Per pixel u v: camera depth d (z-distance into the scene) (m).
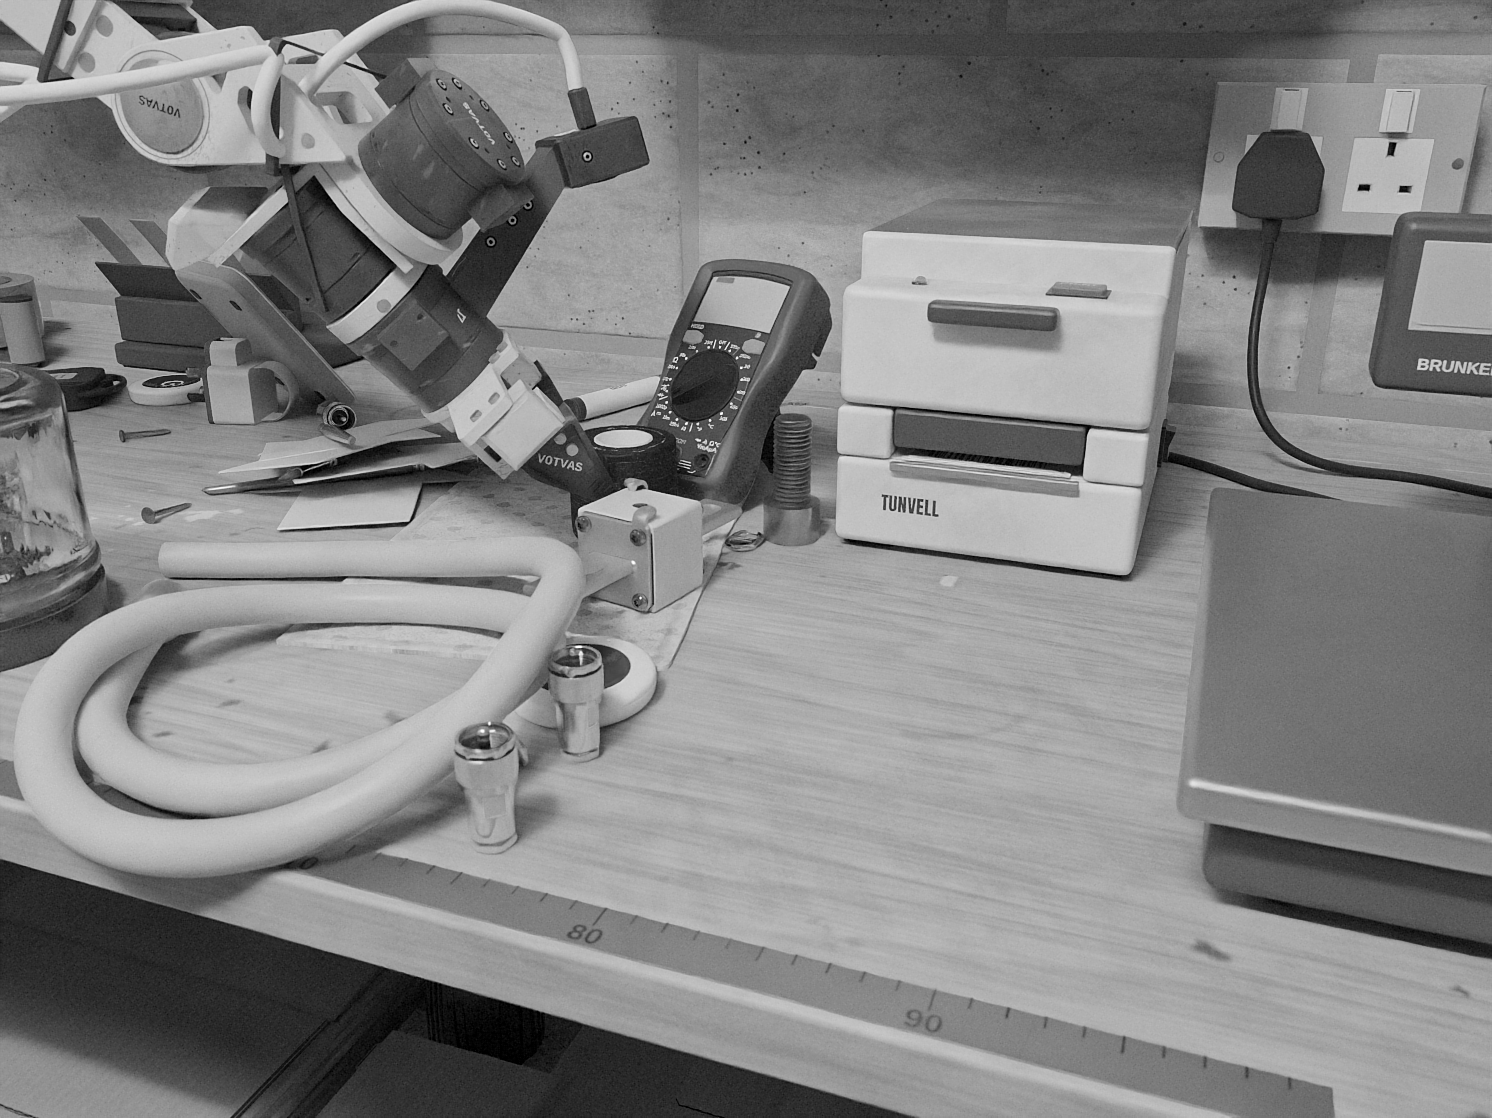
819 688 0.510
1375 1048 0.326
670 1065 0.824
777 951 0.359
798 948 0.361
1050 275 0.603
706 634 0.557
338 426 0.849
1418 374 0.551
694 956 0.357
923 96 0.867
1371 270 0.808
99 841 0.392
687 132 0.935
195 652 0.538
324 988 0.858
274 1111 0.784
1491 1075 0.317
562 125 0.967
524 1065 0.869
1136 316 0.563
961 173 0.876
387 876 0.391
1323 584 0.484
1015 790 0.440
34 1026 0.824
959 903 0.381
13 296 1.005
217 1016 0.833
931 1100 0.331
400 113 0.527
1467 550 0.518
